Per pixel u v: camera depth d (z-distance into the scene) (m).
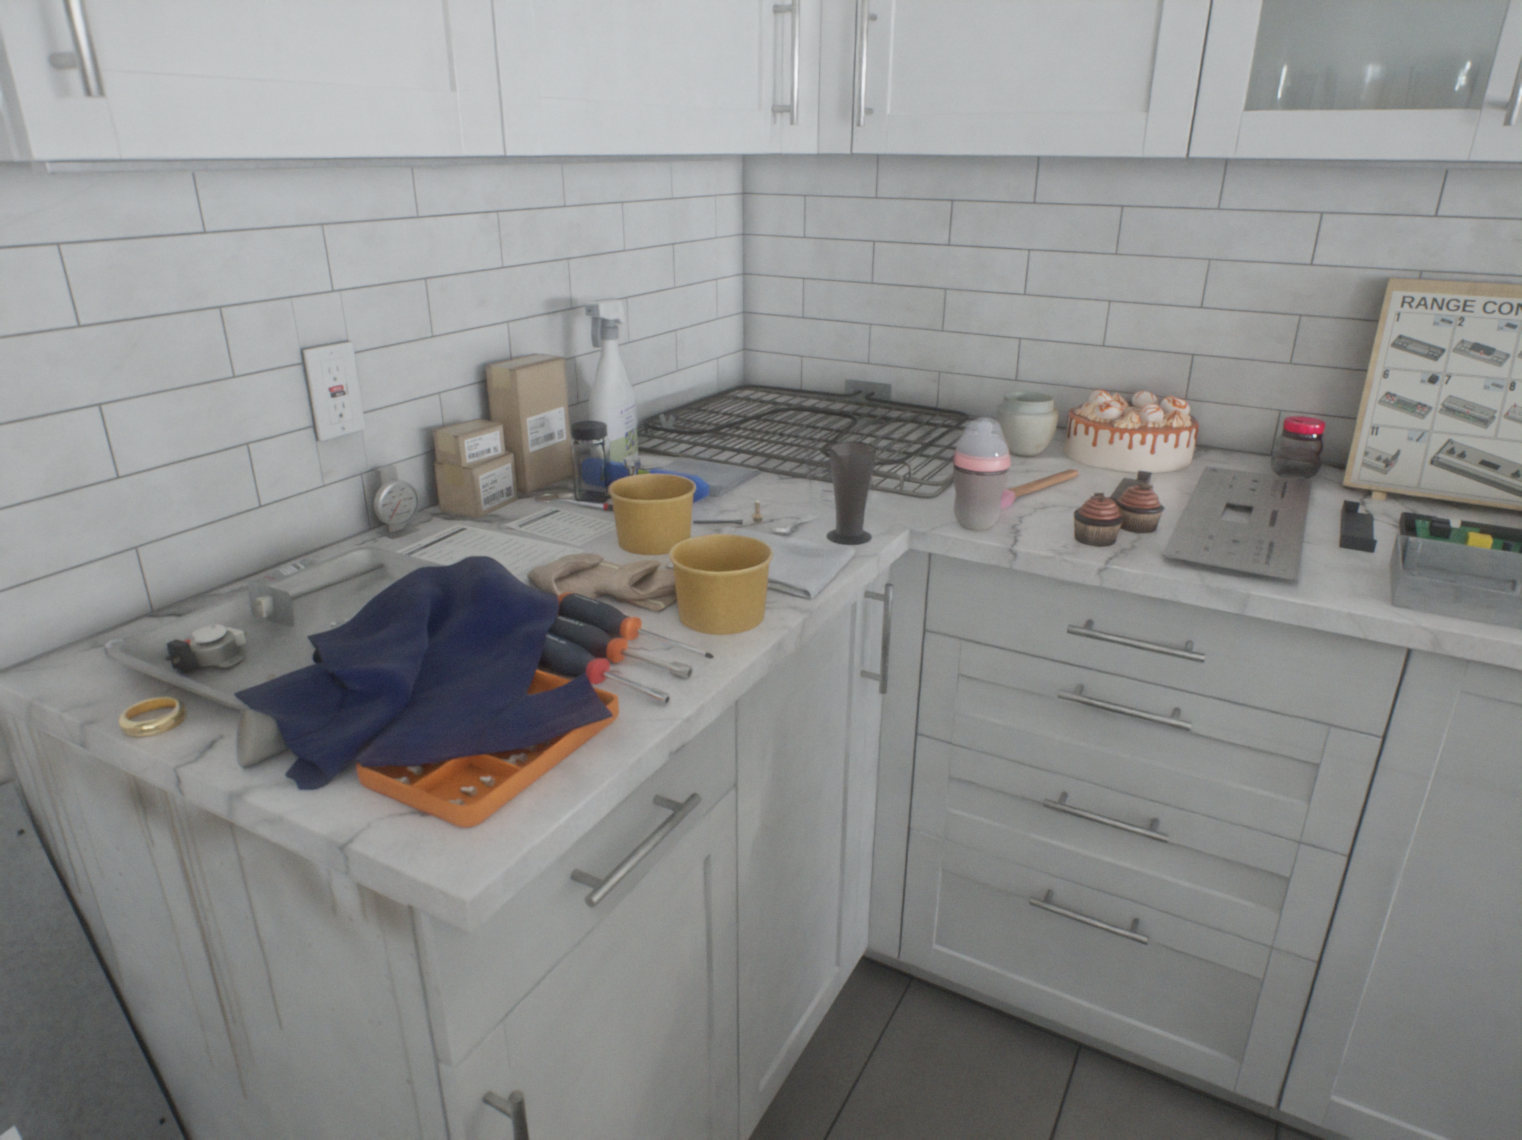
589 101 1.114
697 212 1.913
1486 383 1.475
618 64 1.157
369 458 1.347
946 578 1.445
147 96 0.712
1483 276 1.505
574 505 1.473
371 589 1.189
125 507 1.076
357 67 0.863
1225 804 1.356
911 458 1.706
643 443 1.779
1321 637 1.223
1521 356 1.457
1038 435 1.678
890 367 2.016
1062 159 1.732
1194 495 1.490
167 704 0.938
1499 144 1.193
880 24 1.488
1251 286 1.658
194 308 1.100
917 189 1.870
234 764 0.857
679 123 1.267
